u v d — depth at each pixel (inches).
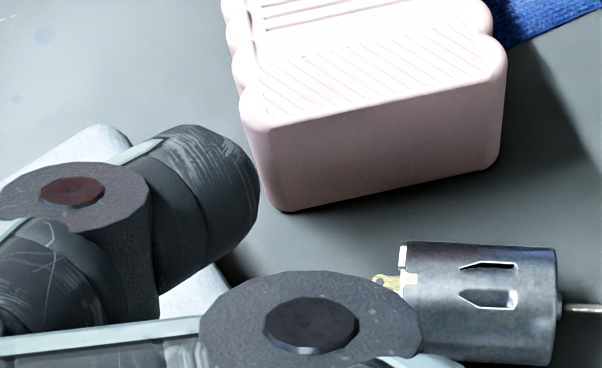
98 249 4.83
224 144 5.72
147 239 5.11
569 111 10.07
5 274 4.43
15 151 10.49
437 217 9.74
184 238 5.32
